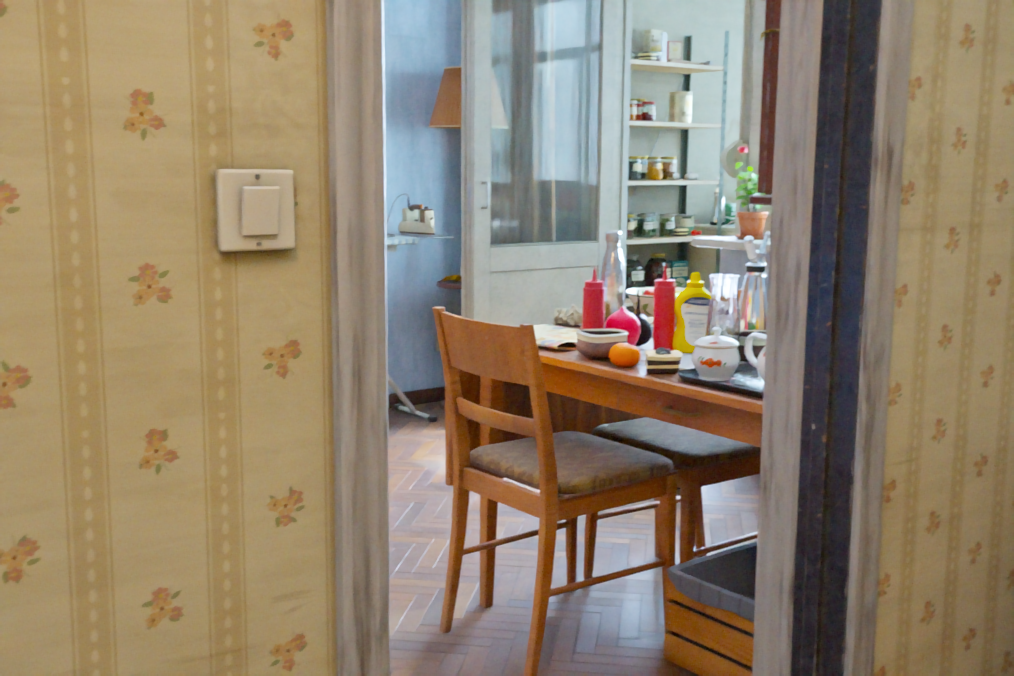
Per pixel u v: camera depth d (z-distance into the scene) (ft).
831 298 5.774
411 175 17.935
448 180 18.364
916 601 6.318
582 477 8.692
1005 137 6.251
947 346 6.183
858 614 5.927
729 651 8.484
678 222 20.863
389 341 18.084
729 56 21.849
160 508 3.624
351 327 3.895
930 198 5.912
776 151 5.996
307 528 3.952
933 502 6.296
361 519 4.021
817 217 5.850
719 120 21.914
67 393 3.404
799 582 6.156
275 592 3.909
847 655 5.959
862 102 5.577
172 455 3.624
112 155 3.394
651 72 20.701
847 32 5.569
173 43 3.460
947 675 6.606
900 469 6.067
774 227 6.050
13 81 3.208
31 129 3.251
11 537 3.363
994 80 6.115
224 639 3.817
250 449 3.783
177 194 3.525
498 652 9.166
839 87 5.630
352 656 4.070
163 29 3.437
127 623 3.609
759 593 6.365
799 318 5.969
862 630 5.987
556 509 8.568
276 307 3.773
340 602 4.043
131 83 3.400
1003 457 6.674
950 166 5.980
